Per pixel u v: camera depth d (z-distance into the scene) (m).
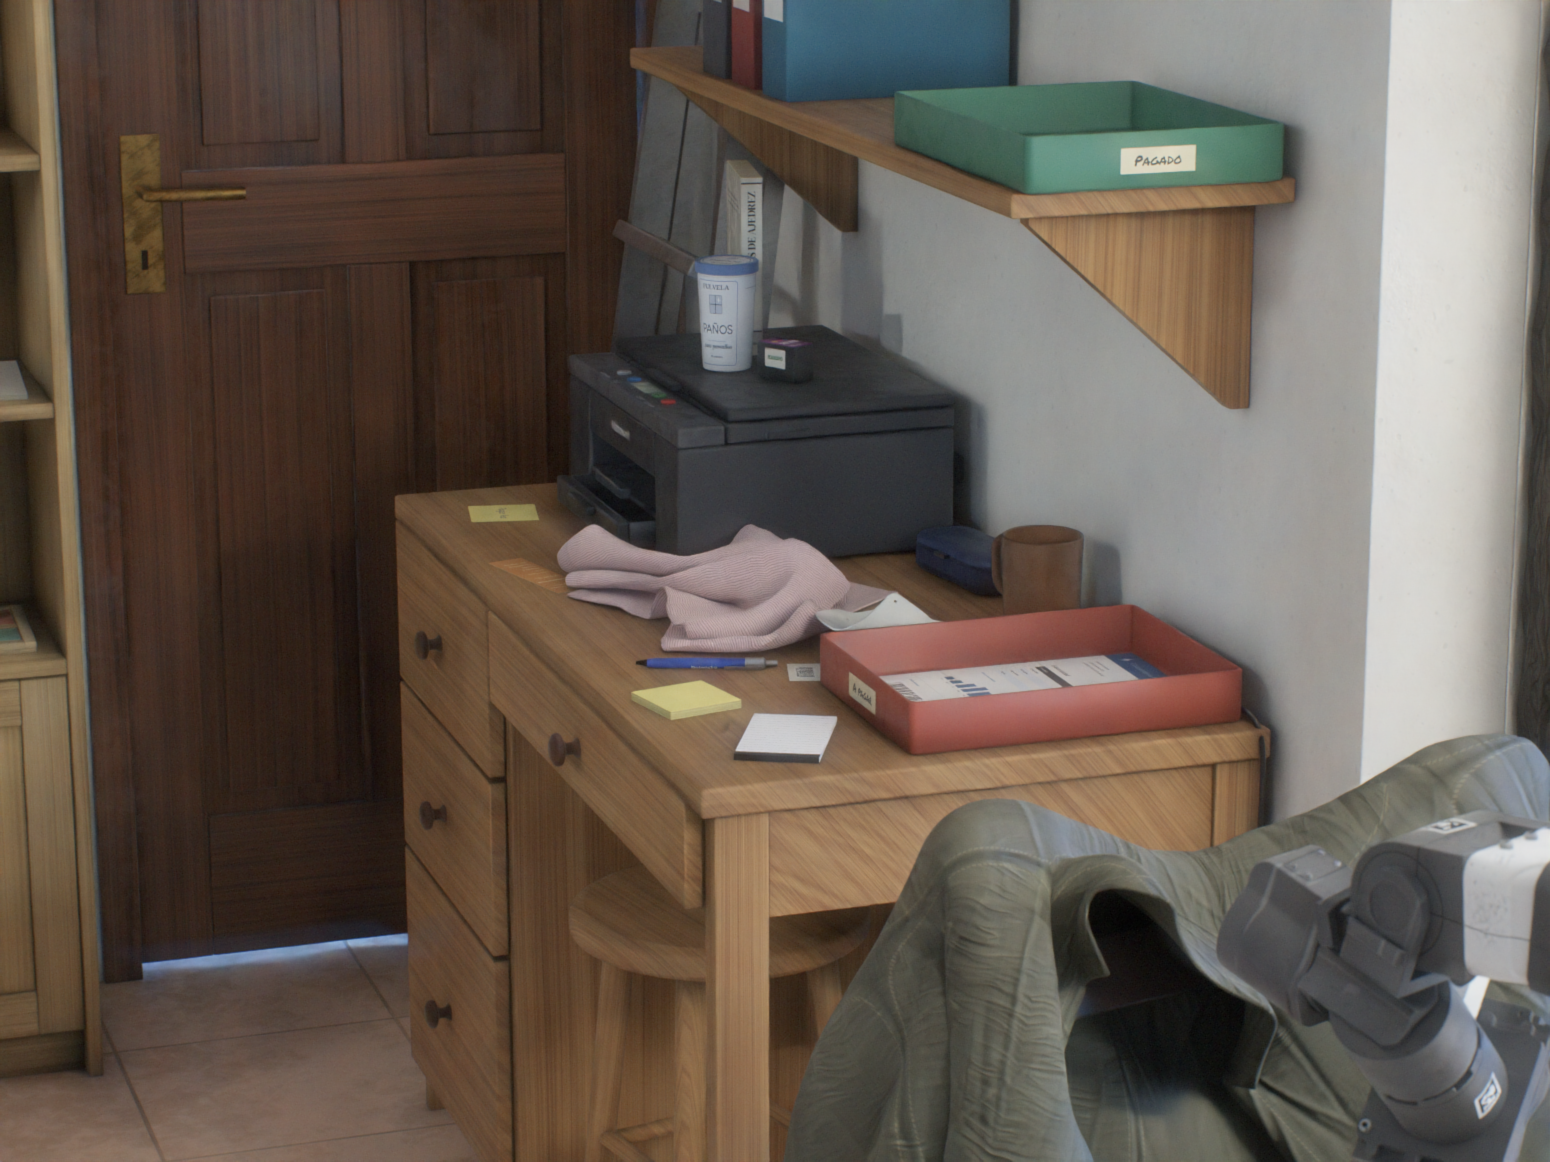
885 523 3.983
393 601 4.893
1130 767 3.344
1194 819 3.395
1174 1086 2.624
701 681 3.506
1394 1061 1.681
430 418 4.860
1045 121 3.511
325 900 4.964
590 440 4.210
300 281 4.761
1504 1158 1.746
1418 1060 1.683
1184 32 3.461
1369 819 2.571
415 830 4.296
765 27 3.804
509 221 4.819
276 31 4.666
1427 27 3.092
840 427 3.939
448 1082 4.242
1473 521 3.222
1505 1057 1.770
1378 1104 1.785
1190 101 3.411
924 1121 2.463
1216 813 3.395
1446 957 1.642
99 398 4.665
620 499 4.199
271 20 4.661
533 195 4.821
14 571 4.668
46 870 4.470
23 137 4.392
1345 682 3.261
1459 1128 1.746
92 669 4.747
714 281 4.053
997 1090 2.429
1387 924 1.657
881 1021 2.491
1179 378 3.536
